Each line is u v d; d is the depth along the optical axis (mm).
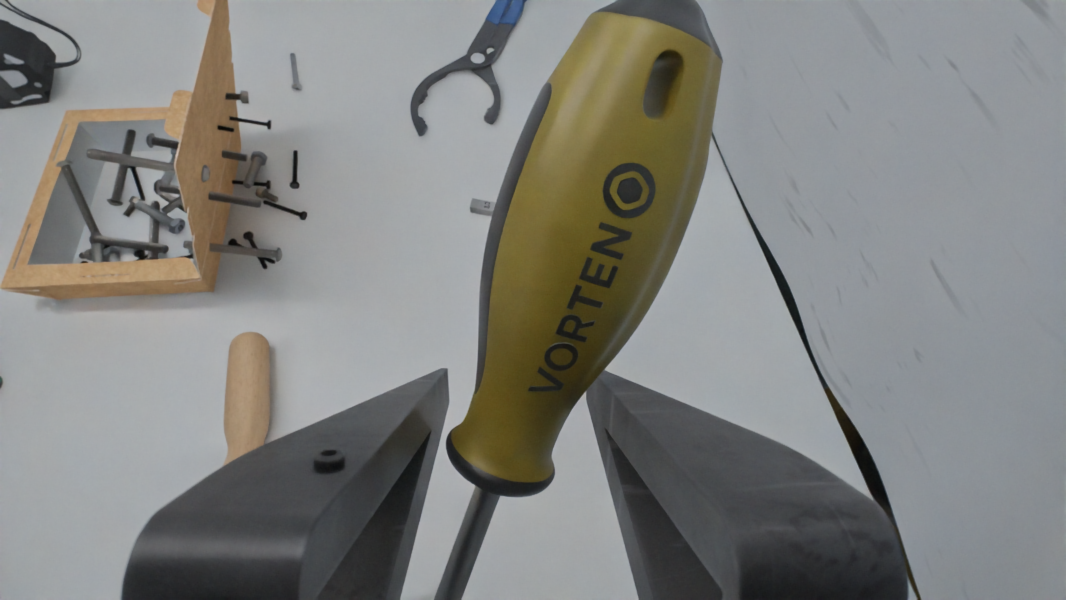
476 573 405
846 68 388
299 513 71
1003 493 335
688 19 106
